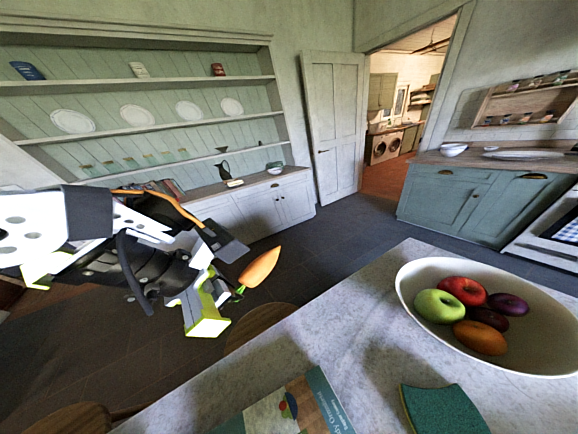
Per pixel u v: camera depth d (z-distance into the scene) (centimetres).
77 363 111.1
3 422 90.1
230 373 31.7
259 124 171.3
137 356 109.7
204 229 18.5
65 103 106.6
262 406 25.3
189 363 102.1
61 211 11.5
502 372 26.9
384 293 41.5
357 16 163.5
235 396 28.8
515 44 111.4
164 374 98.9
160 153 143.1
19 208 10.1
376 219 212.5
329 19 157.0
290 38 149.4
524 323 29.6
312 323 37.6
